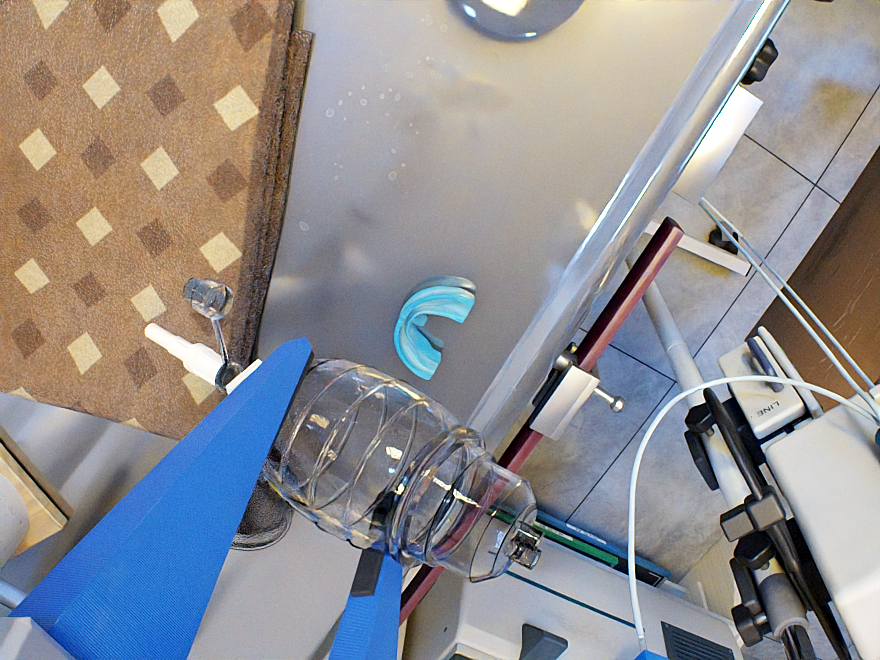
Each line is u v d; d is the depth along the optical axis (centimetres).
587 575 134.2
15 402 56.2
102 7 40.3
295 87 43.6
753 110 43.5
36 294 49.1
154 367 50.0
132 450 57.2
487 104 43.9
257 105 42.5
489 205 46.6
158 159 44.3
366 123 44.9
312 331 51.4
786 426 58.1
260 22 40.7
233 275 47.5
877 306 114.2
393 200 46.9
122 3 40.2
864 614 39.0
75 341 50.2
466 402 52.9
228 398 14.6
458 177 46.0
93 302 49.1
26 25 40.8
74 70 42.0
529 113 43.9
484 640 108.9
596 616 124.8
